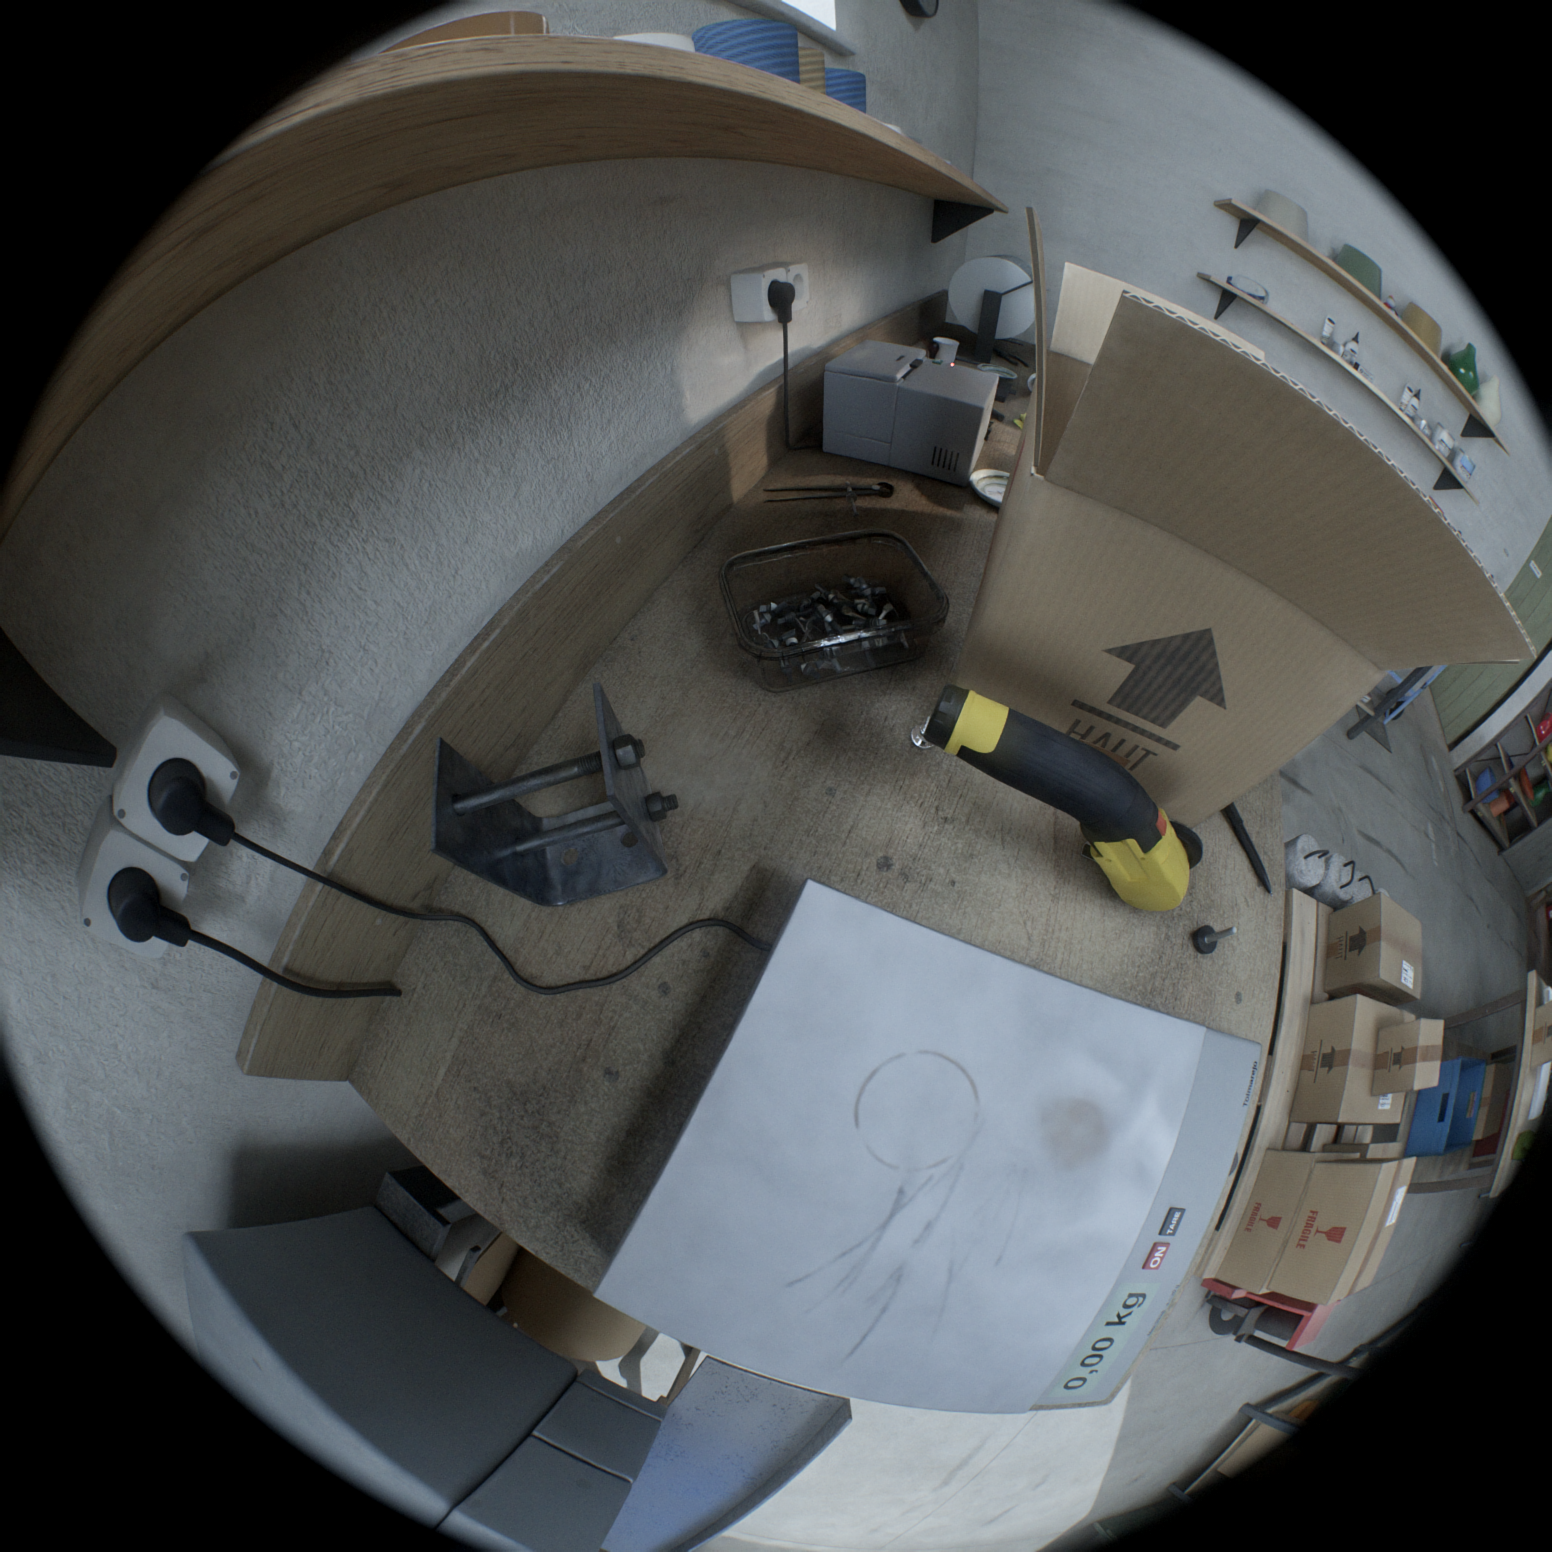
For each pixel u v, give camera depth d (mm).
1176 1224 174
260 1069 182
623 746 268
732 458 533
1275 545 141
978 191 439
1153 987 301
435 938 340
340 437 176
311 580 203
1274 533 134
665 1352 651
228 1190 130
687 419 479
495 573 348
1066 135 538
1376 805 1223
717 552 541
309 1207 225
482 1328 176
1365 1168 299
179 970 142
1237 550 165
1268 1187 557
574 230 217
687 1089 291
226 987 183
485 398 257
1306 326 616
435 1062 291
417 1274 193
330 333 127
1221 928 315
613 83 52
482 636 332
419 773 307
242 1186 148
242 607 162
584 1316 424
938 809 383
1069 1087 229
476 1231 572
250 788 198
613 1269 184
